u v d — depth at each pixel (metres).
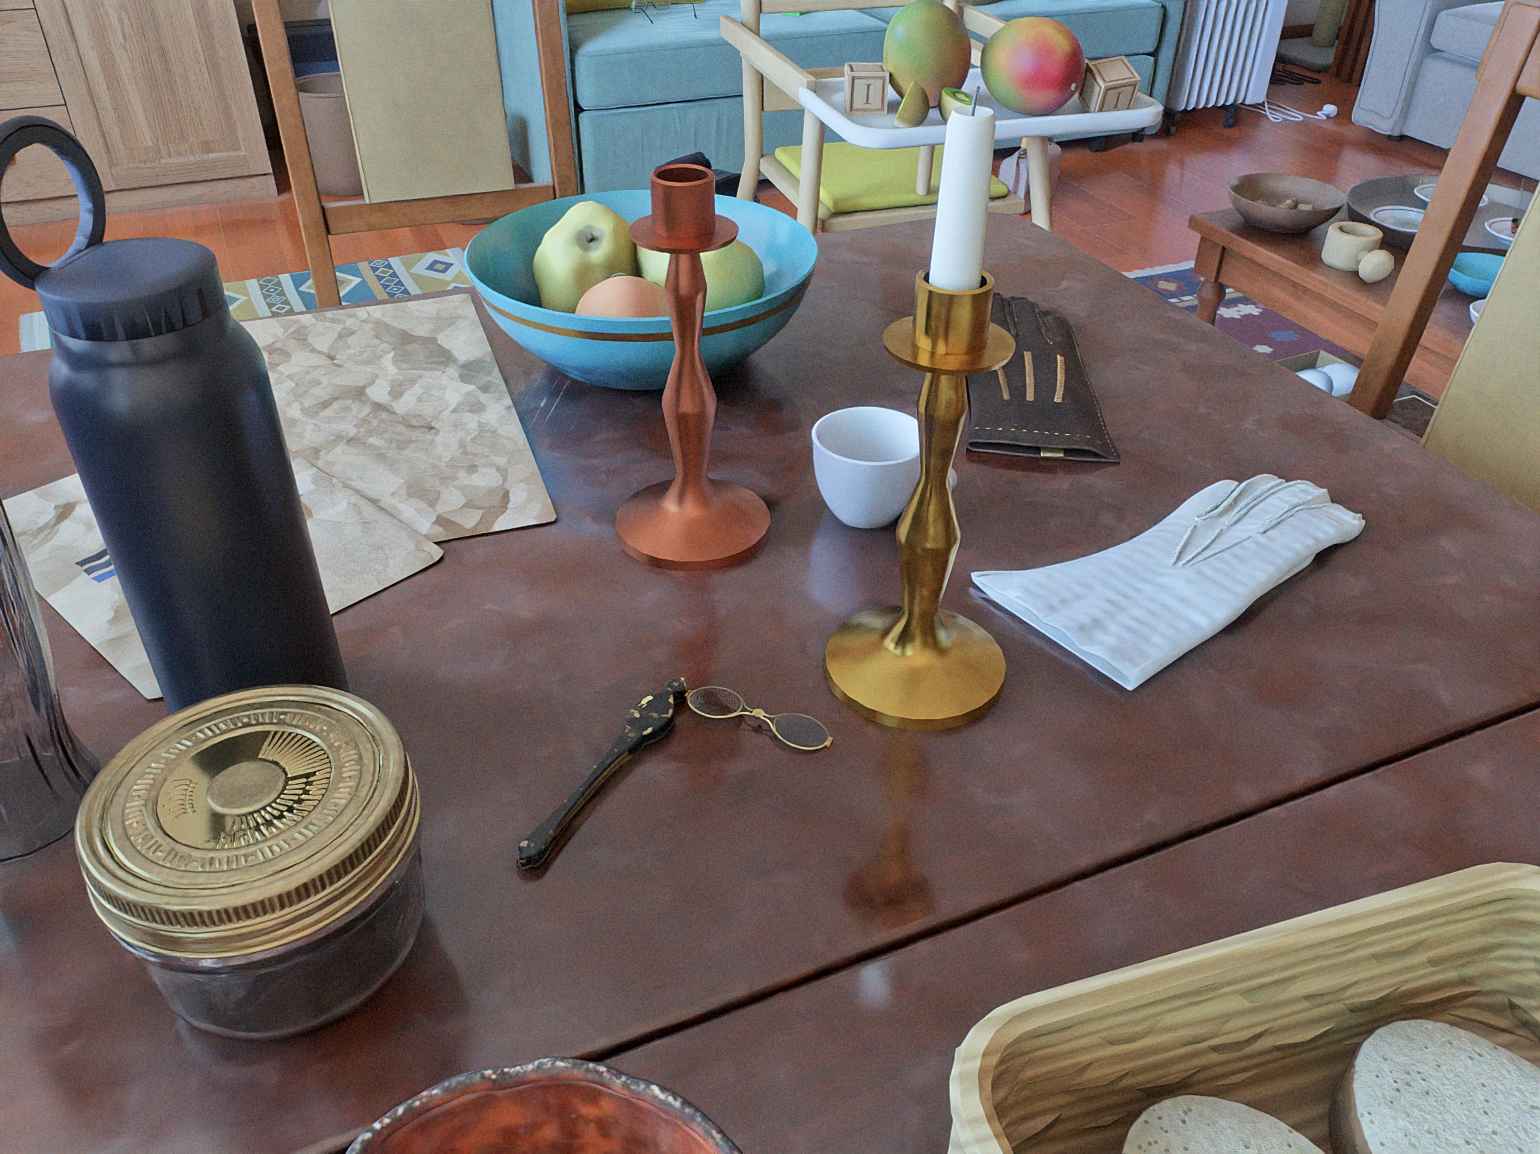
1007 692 0.583
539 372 0.851
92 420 0.432
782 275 0.879
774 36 3.188
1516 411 1.038
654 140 3.195
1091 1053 0.378
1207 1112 0.375
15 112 3.018
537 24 1.598
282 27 1.500
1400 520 0.711
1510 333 1.033
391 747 0.426
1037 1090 0.377
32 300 2.794
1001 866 0.496
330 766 0.420
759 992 0.449
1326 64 4.696
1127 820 0.517
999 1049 0.352
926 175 1.729
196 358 0.438
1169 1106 0.375
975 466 0.755
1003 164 3.302
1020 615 0.631
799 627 0.621
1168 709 0.575
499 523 0.692
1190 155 3.814
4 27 2.917
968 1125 0.332
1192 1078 0.402
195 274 0.431
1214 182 3.601
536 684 0.583
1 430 0.774
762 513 0.694
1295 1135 0.369
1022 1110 0.379
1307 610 0.639
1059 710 0.573
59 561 0.656
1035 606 0.624
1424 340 1.675
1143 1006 0.376
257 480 0.470
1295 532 0.675
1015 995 0.446
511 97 3.380
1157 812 0.521
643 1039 0.434
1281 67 4.759
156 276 0.425
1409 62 3.772
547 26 1.601
